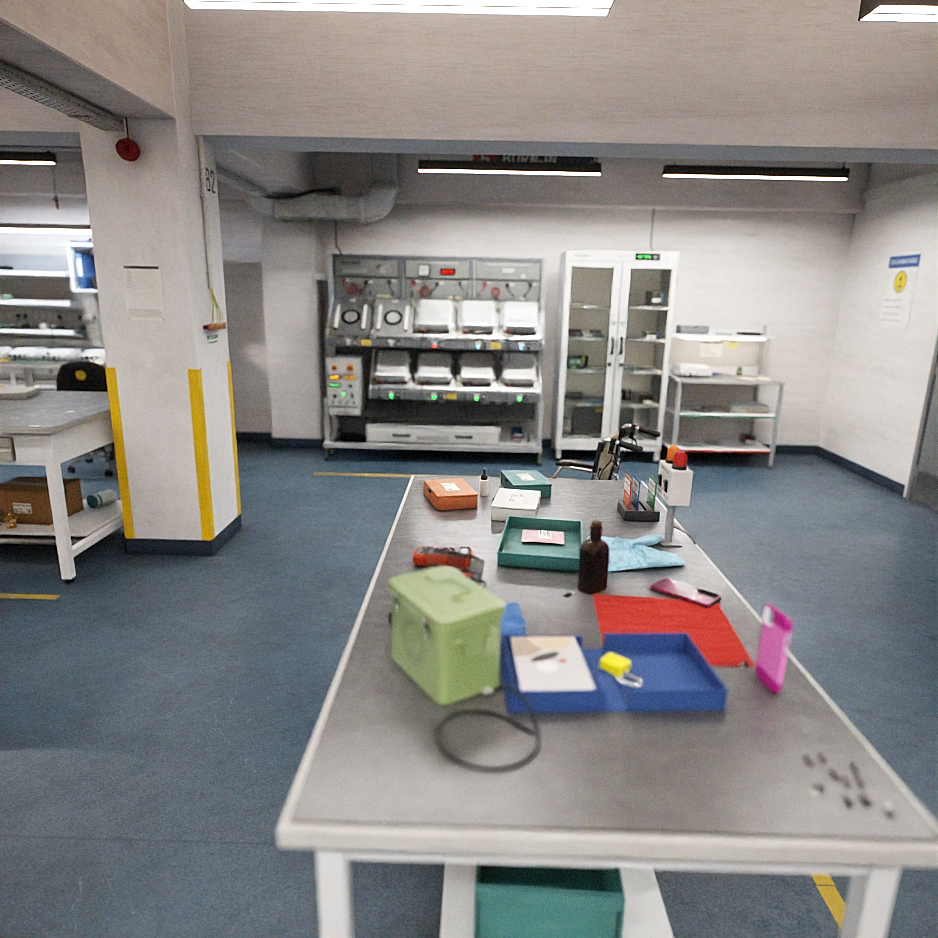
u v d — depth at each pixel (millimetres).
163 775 2202
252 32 3471
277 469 5953
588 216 6411
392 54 3487
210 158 3833
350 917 1016
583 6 2206
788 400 6831
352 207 5926
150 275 3594
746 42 3448
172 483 3894
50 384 6037
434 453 6670
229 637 3079
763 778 1007
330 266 6249
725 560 4111
